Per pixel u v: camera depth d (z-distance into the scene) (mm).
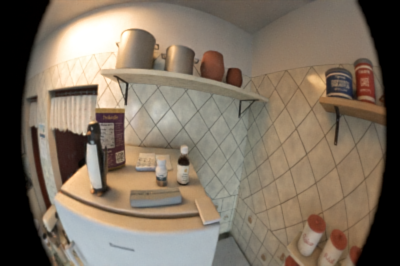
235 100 1053
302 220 457
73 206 150
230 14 826
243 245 975
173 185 448
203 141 997
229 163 1117
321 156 409
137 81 687
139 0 627
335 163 309
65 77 448
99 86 642
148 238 227
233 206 1223
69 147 1516
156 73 544
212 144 1029
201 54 899
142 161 545
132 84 750
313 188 433
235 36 978
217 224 299
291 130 648
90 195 230
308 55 469
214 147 1039
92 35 525
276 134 783
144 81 692
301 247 313
